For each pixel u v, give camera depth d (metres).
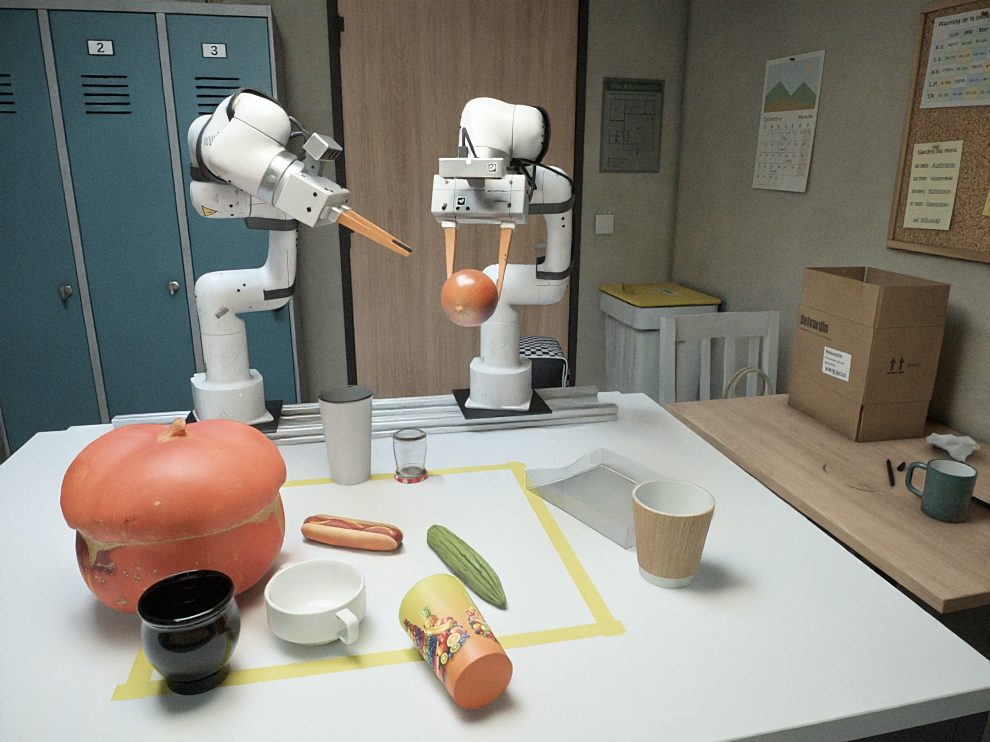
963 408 1.679
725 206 2.644
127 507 0.716
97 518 0.720
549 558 0.939
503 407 1.398
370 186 2.694
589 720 0.663
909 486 1.323
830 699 0.688
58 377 2.099
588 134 2.843
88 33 1.874
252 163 0.915
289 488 1.135
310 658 0.743
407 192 2.734
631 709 0.676
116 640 0.766
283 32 2.470
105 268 2.049
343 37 2.525
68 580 0.875
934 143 1.696
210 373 1.286
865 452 1.563
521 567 0.917
